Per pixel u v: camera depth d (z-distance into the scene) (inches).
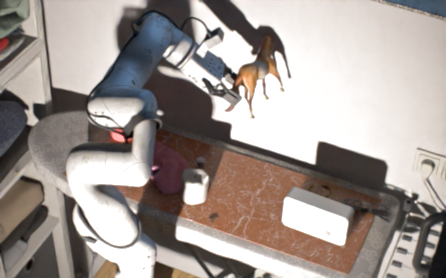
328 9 82.43
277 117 93.42
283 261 83.70
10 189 109.53
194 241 87.56
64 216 116.35
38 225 112.16
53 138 97.12
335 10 82.15
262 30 87.40
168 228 88.06
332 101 88.87
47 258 118.47
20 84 102.82
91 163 67.42
